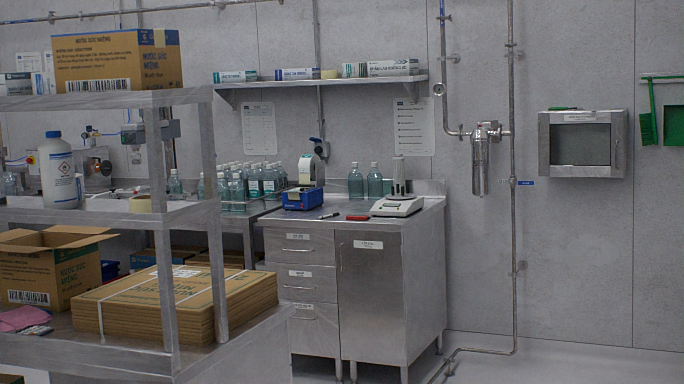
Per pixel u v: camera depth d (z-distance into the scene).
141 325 2.452
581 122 3.844
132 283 2.702
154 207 2.110
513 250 4.057
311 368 4.304
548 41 4.022
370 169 4.545
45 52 5.405
